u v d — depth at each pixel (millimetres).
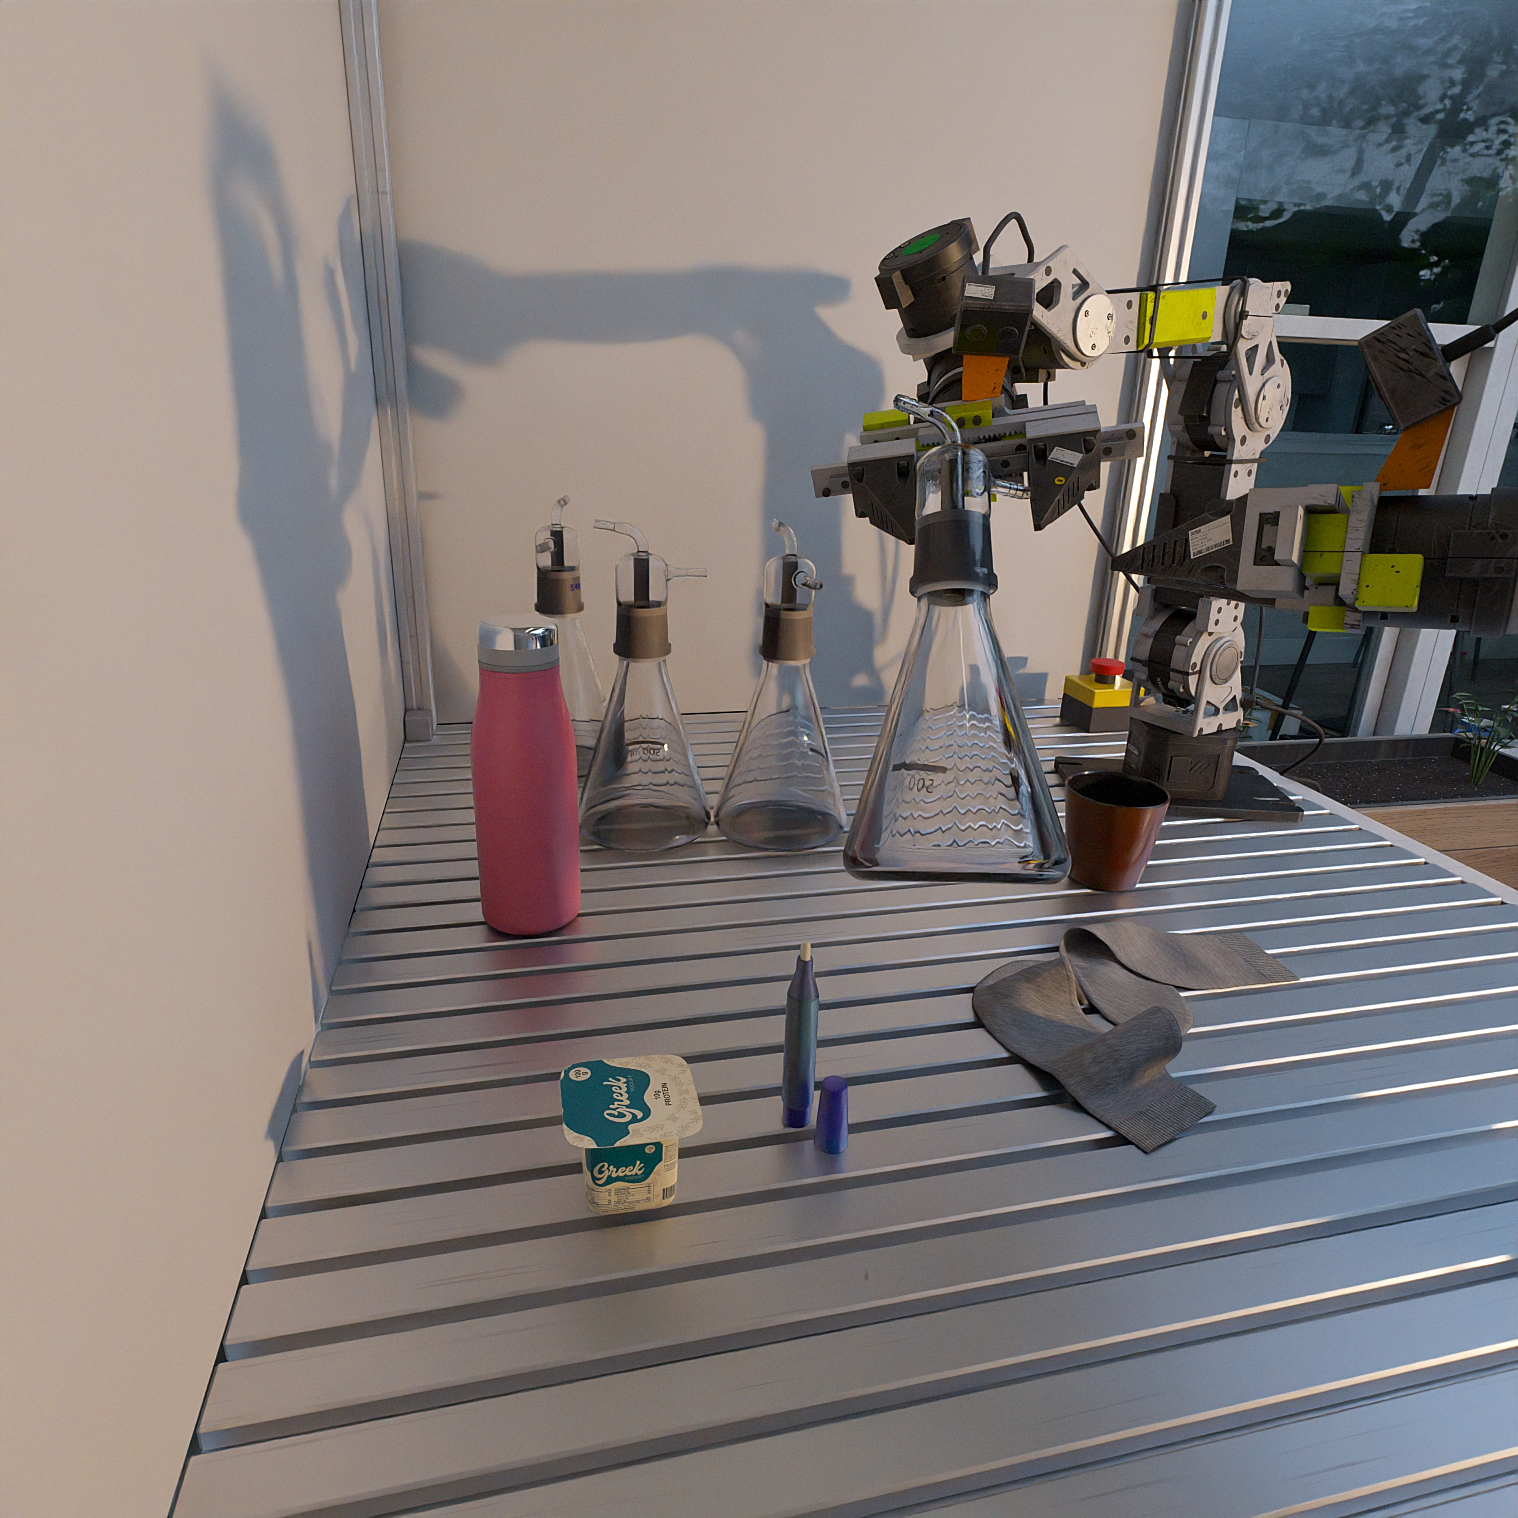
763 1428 373
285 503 572
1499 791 1846
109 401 329
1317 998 648
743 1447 358
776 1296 419
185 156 421
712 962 667
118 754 321
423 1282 420
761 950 690
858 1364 390
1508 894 807
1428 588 403
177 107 414
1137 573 445
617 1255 436
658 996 627
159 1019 345
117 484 332
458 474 1045
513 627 626
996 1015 606
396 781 960
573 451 1063
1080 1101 537
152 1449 320
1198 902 770
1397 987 663
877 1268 434
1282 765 1951
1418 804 1661
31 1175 254
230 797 439
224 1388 373
